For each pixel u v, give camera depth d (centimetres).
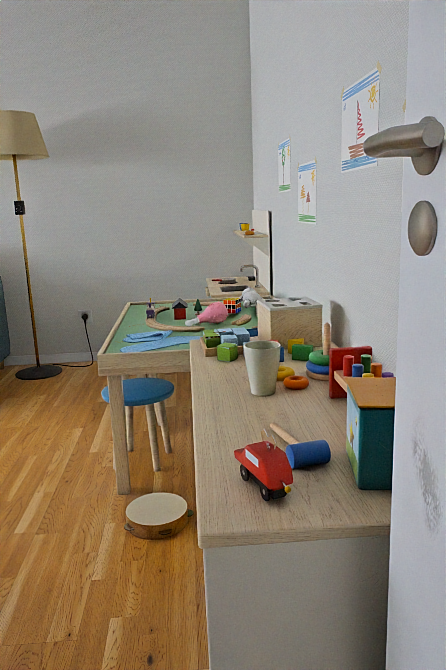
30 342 362.6
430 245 51.8
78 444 237.9
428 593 57.4
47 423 262.6
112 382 185.3
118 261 354.6
